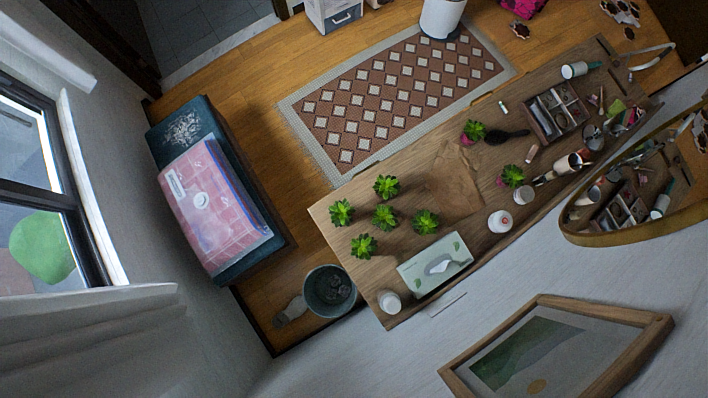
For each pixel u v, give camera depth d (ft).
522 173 3.593
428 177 3.566
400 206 3.525
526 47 6.775
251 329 5.473
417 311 3.141
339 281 5.870
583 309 1.192
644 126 3.446
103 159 3.743
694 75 3.586
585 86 3.796
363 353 2.898
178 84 6.564
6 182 2.002
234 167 4.729
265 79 6.567
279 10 6.424
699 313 0.709
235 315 5.221
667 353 0.699
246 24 6.798
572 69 3.620
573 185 3.352
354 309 5.642
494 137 3.597
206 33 6.772
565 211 2.642
